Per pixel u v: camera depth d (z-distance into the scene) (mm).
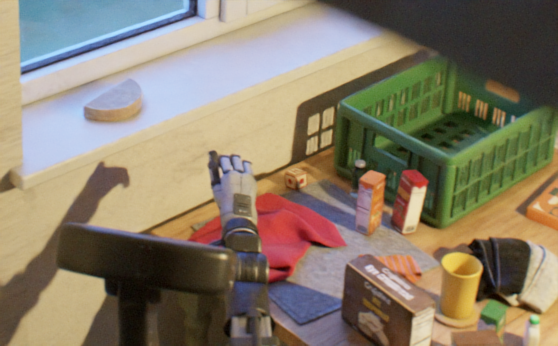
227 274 1520
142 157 2464
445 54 289
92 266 1502
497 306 2137
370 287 2187
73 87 2515
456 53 286
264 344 1978
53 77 2470
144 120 2413
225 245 2145
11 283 2337
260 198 2600
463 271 2305
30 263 2353
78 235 1523
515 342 2240
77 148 2311
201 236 2470
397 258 2430
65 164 2274
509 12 272
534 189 2696
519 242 2382
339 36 2779
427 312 2135
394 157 2583
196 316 2539
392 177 2604
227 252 1525
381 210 2518
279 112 2707
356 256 2446
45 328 2439
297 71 2637
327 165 2750
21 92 2428
